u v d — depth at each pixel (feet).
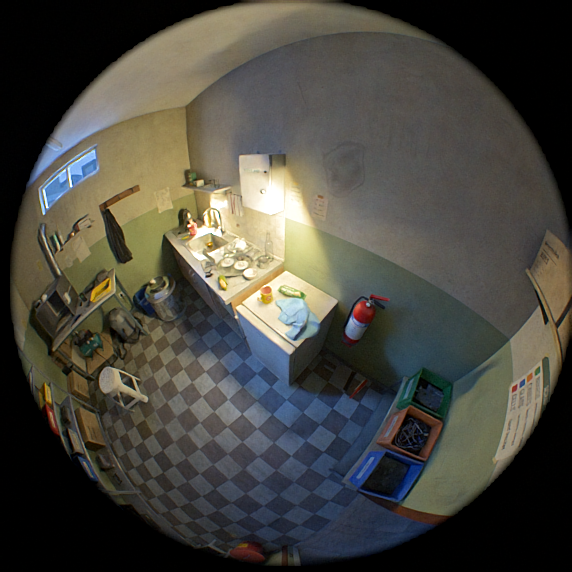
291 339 3.324
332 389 4.921
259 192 3.463
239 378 5.104
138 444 2.367
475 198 1.269
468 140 0.864
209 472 2.527
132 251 5.499
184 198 6.508
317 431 3.896
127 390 3.082
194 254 5.120
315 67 1.371
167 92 1.986
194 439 3.288
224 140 3.776
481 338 1.893
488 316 1.692
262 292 4.039
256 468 2.915
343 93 1.573
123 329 4.941
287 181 3.389
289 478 2.717
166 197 5.768
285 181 3.421
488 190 1.034
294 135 2.618
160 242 6.544
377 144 1.882
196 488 1.909
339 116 1.916
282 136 2.773
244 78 2.091
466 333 2.159
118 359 4.576
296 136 2.610
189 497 1.510
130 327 5.354
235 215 5.331
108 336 4.848
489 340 1.739
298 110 2.208
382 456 1.792
